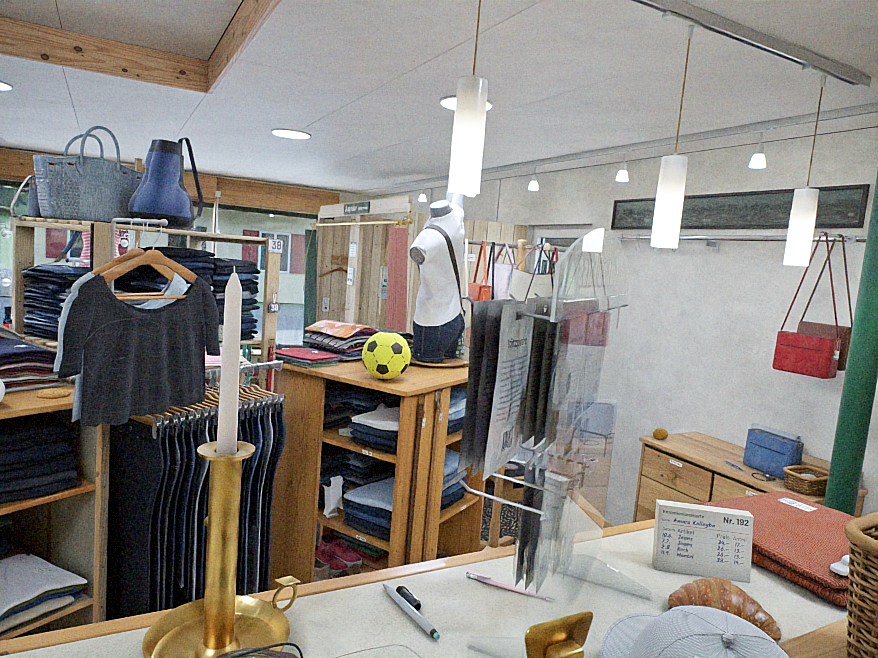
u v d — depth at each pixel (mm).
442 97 2778
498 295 3272
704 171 3453
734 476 2746
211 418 2109
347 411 2852
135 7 2394
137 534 2025
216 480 664
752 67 2074
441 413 2590
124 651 694
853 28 1706
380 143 4055
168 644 708
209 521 674
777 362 2704
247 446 692
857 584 703
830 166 2850
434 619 805
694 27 1679
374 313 5553
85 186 2120
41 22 2658
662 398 3685
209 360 4020
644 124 2963
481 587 894
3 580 1873
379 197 7597
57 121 4219
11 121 4383
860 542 682
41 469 1803
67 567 2057
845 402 2277
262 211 7153
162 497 1968
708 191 3428
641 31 1845
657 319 3729
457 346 3140
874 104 2341
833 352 2532
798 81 2175
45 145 5515
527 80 2425
